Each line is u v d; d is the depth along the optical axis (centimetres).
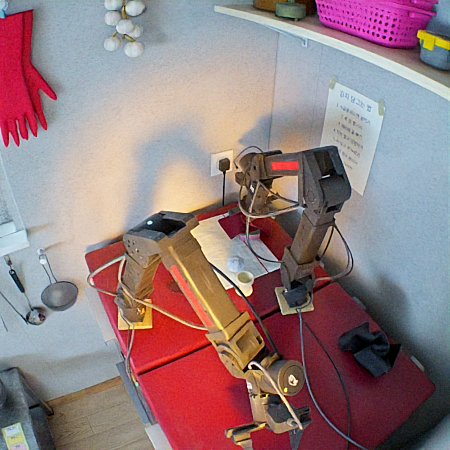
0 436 101.4
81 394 163.0
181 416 71.9
